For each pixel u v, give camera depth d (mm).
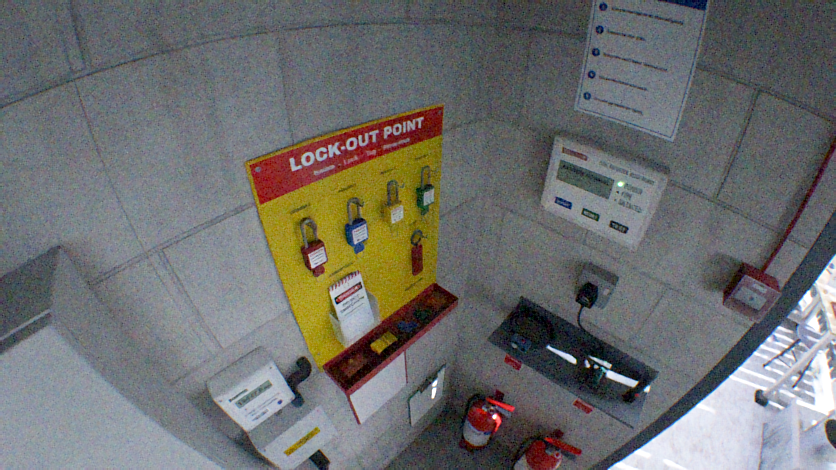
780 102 345
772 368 1707
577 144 600
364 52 445
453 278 1012
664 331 671
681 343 648
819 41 259
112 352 244
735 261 500
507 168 797
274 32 332
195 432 354
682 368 667
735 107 405
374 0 411
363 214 586
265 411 520
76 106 196
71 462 169
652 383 747
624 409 680
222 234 394
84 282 252
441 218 811
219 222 384
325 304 604
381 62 477
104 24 185
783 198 396
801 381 1555
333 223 539
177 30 246
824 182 331
